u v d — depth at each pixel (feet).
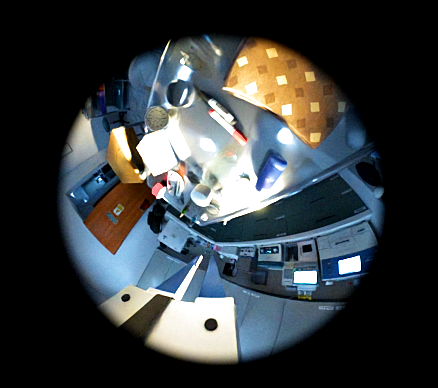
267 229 3.150
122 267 2.595
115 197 3.541
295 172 0.708
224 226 5.872
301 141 0.498
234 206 1.425
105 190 5.485
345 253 0.704
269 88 0.290
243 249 3.586
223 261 6.050
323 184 1.995
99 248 2.053
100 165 3.186
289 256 2.093
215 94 0.457
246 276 3.881
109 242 2.487
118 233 3.043
